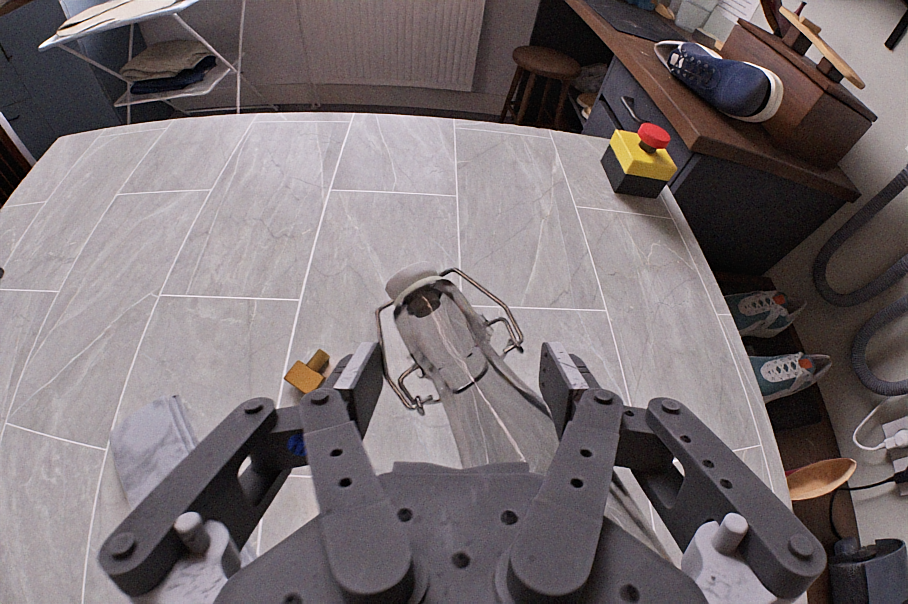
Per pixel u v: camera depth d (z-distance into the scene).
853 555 0.349
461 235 0.346
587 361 0.288
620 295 0.330
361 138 0.415
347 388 0.101
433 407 0.254
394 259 0.321
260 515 0.079
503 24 1.384
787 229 0.631
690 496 0.068
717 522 0.058
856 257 0.533
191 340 0.255
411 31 1.330
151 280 0.278
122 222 0.309
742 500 0.055
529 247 0.348
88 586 0.146
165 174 0.352
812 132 0.441
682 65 0.521
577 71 1.221
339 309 0.287
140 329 0.253
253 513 0.076
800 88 0.416
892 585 0.248
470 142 0.434
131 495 0.174
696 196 0.568
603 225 0.380
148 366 0.238
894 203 0.434
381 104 1.721
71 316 0.246
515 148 0.439
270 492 0.084
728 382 0.292
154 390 0.230
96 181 0.338
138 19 0.673
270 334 0.268
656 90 0.543
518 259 0.338
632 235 0.378
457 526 0.057
